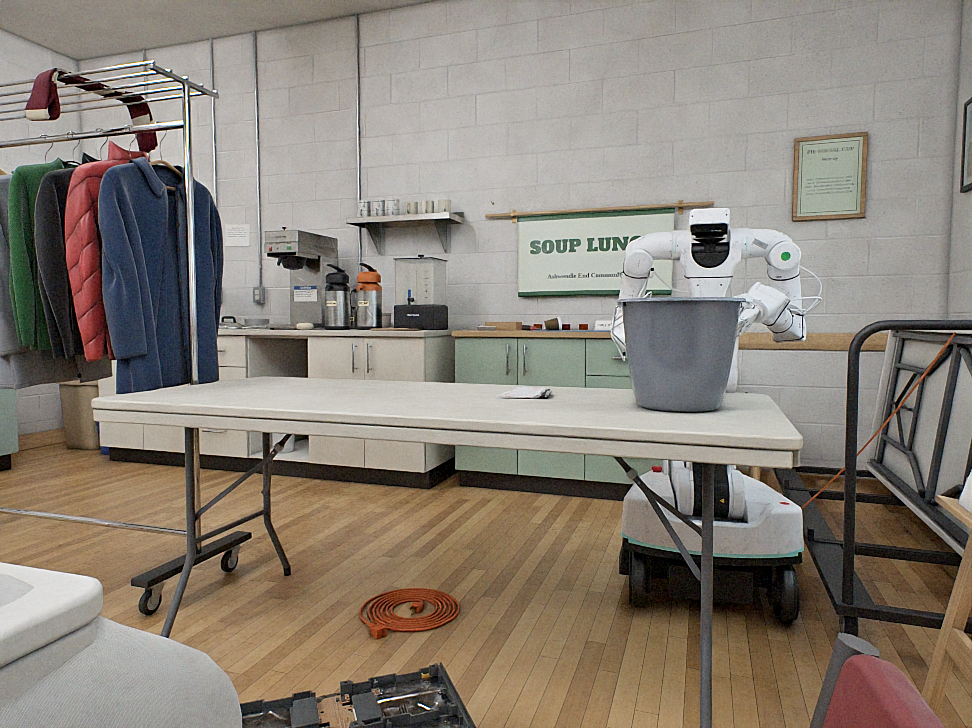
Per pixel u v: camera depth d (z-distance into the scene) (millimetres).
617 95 3834
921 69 3337
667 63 3734
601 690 1697
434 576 2436
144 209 2227
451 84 4172
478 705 1630
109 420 1816
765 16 3558
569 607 2177
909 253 3391
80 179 2122
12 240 2209
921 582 2408
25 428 4840
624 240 3824
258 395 1908
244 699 1661
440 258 4257
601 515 3190
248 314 4782
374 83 4351
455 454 3671
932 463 2548
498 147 4089
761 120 3588
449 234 4223
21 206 2232
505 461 3574
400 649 1903
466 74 4135
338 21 4416
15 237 2211
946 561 2192
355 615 2120
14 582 545
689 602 2220
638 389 1613
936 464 2526
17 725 484
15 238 2211
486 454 3609
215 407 1690
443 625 2050
